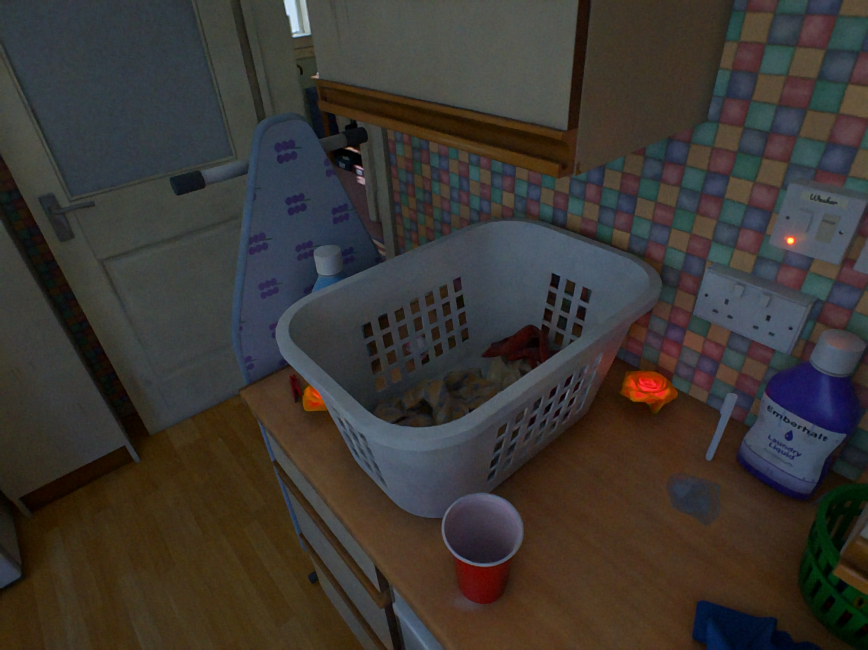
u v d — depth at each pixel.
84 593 1.595
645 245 0.862
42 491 1.843
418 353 0.945
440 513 0.728
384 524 0.740
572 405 0.810
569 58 0.480
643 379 0.887
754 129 0.665
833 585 0.556
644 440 0.839
